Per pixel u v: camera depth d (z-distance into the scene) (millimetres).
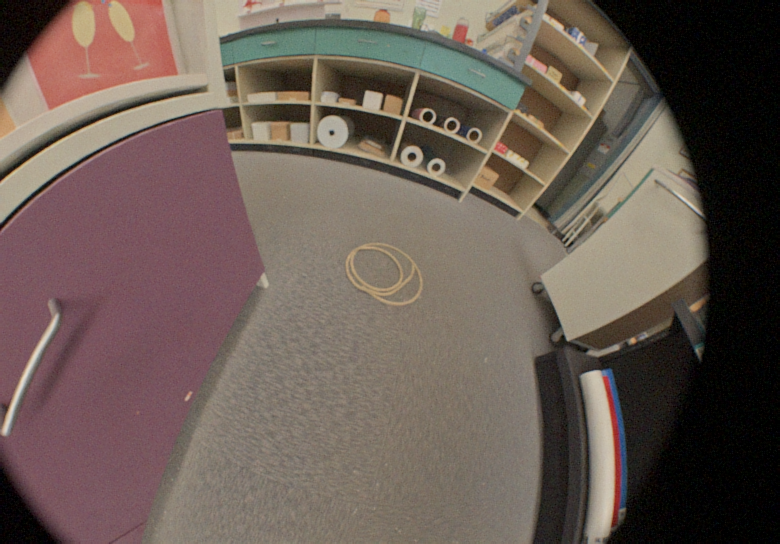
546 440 217
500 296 564
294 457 256
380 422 312
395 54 504
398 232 709
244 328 409
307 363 379
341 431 297
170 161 113
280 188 841
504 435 268
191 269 188
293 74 1082
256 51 577
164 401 161
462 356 411
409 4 424
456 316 490
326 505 200
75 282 60
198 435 246
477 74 432
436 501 194
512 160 884
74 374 55
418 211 854
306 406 323
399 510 190
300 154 1211
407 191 998
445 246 701
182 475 184
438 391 354
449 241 730
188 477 185
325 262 564
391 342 427
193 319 209
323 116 1052
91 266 71
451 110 996
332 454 267
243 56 601
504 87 412
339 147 1112
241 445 254
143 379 130
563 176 1254
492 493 178
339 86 1066
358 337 429
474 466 233
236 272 293
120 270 98
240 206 247
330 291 502
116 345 99
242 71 725
